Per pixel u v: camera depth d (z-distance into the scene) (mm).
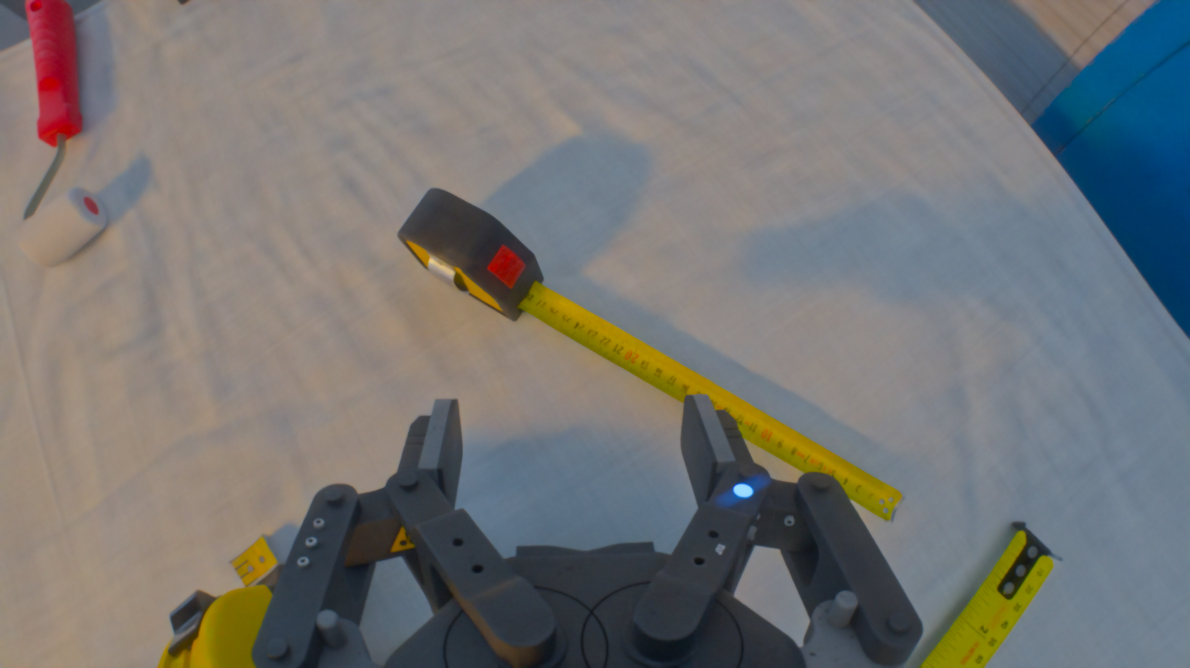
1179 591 240
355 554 148
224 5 368
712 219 301
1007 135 306
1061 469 260
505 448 279
